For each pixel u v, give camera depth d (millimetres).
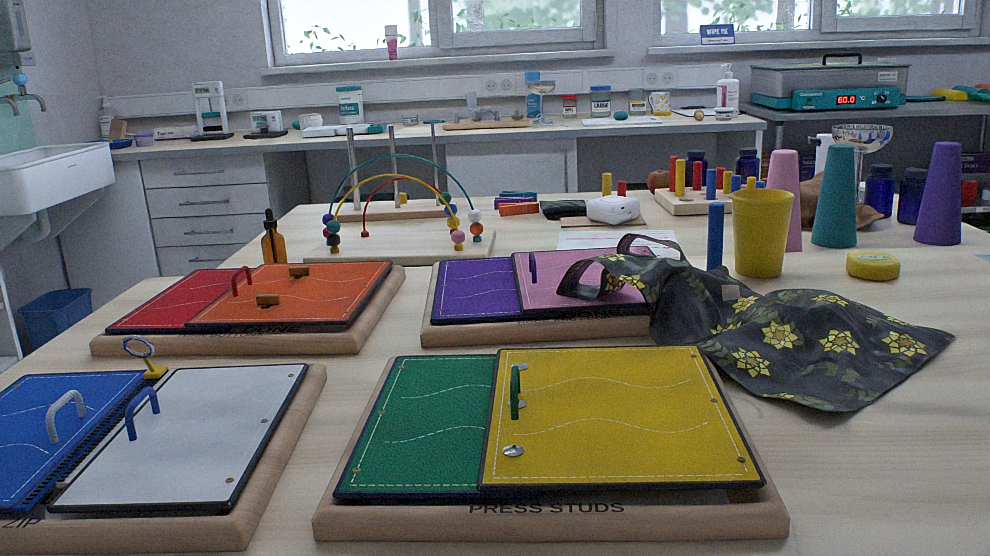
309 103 3319
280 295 875
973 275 910
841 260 997
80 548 470
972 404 601
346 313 804
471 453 526
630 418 552
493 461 505
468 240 1348
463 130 2901
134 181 2910
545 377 627
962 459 526
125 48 3308
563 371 637
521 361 661
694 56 3248
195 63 3320
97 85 3335
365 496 484
